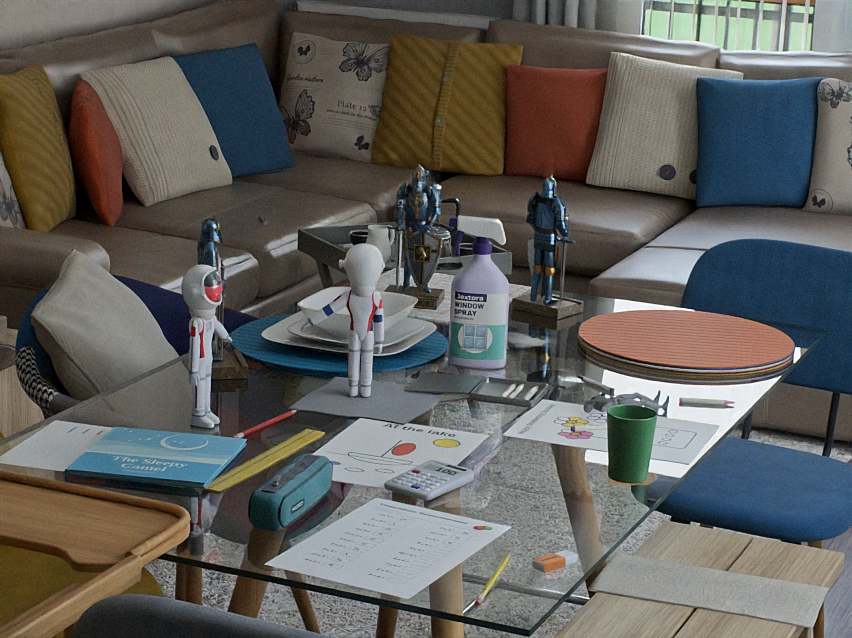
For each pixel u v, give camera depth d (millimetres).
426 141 6861
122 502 2738
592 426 3189
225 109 6603
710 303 4132
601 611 3262
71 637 2489
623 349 3597
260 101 6715
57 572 3323
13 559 3358
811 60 6602
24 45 6504
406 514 2798
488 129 6825
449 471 2932
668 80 6599
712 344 3653
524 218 6362
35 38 6555
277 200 6353
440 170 6893
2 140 5595
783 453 4032
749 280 4103
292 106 7073
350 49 7056
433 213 3866
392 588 2541
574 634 3169
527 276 6407
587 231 6280
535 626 2454
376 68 7004
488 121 6830
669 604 3301
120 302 3704
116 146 5972
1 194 5533
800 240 6087
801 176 6435
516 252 6364
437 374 3437
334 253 5477
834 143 6372
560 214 3811
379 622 3893
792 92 6447
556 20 7194
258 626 2166
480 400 3319
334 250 5475
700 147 6494
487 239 3462
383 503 2836
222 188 6458
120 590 2502
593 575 3627
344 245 5661
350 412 3229
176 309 3997
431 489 2866
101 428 3107
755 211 6433
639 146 6594
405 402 3295
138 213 6084
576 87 6703
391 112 6923
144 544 2569
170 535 2620
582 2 7162
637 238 6228
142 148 6164
